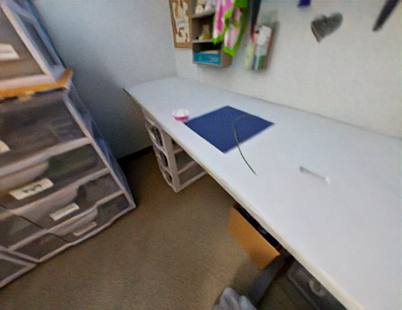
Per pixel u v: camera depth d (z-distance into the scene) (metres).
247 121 0.523
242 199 0.285
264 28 0.522
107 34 0.910
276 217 0.249
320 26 0.442
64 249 0.860
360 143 0.388
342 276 0.185
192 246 0.827
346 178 0.302
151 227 0.927
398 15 0.333
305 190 0.287
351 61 0.419
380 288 0.174
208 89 0.888
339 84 0.459
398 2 0.326
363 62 0.402
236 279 0.702
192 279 0.713
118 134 1.265
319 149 0.380
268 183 0.306
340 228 0.229
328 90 0.487
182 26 0.974
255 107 0.624
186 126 0.531
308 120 0.504
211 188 1.134
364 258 0.197
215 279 0.708
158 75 1.218
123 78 1.079
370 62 0.392
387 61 0.369
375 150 0.363
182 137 0.473
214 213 0.972
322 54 0.465
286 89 0.595
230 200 1.041
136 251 0.826
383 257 0.197
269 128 0.480
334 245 0.211
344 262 0.195
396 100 0.381
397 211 0.243
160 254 0.806
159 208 1.029
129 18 0.934
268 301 0.638
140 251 0.825
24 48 0.464
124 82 1.096
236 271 0.726
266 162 0.356
